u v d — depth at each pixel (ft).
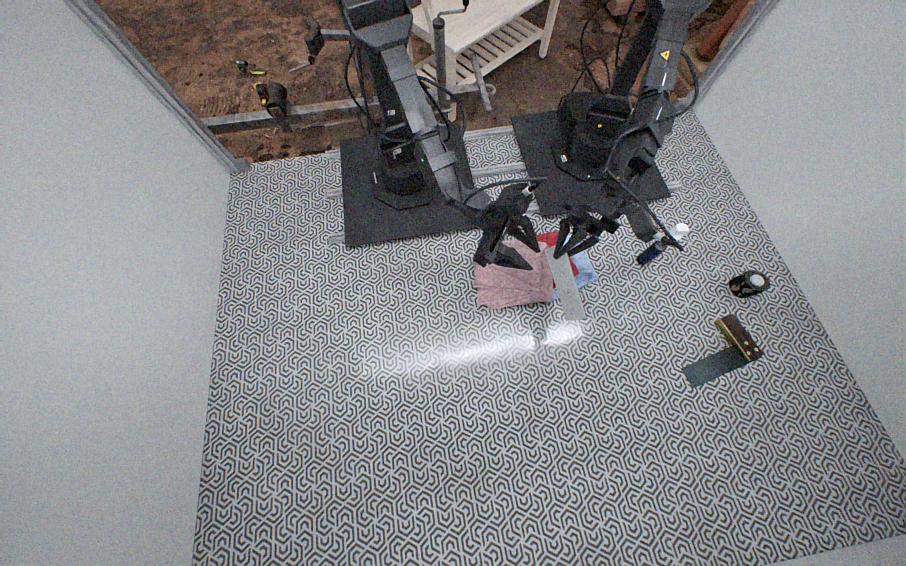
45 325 1.470
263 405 2.345
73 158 1.708
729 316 2.493
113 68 2.033
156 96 2.338
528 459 2.203
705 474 2.161
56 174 1.615
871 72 2.032
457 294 2.642
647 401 2.331
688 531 2.048
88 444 1.561
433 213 2.825
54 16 1.730
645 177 2.943
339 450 2.234
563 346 2.480
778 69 2.530
